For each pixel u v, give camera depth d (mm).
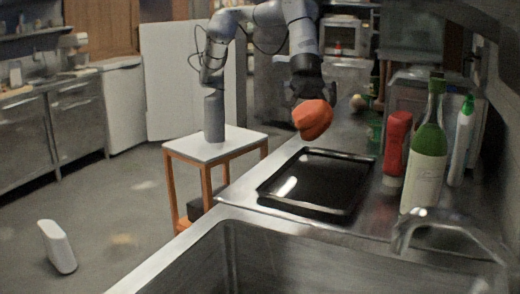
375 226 624
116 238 1871
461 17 953
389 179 770
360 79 3268
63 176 2619
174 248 564
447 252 535
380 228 617
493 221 606
